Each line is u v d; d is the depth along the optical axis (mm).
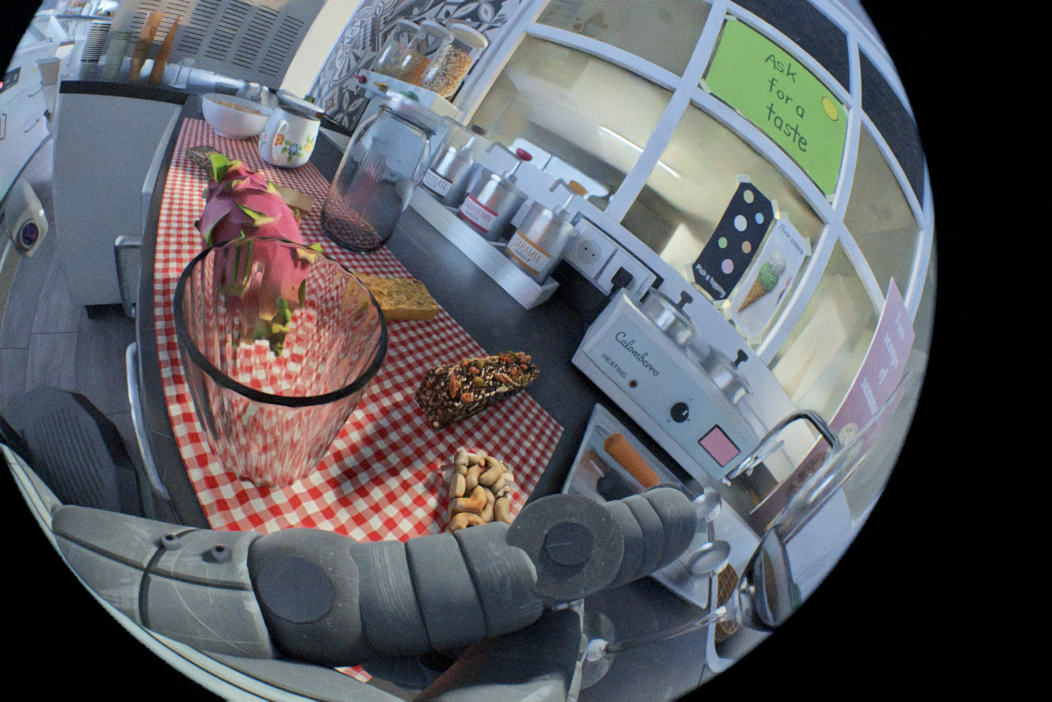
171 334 110
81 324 396
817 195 249
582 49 606
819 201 246
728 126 408
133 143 400
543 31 652
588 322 602
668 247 3890
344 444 132
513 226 706
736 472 252
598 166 2850
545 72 3519
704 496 173
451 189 591
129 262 553
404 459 143
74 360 299
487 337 323
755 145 362
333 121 1074
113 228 452
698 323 477
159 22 265
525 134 7198
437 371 177
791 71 224
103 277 466
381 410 167
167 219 166
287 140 360
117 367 465
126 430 359
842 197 182
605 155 5526
